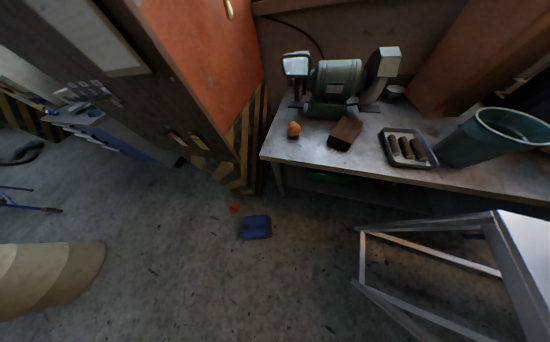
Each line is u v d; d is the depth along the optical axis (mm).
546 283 218
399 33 547
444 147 404
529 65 340
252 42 657
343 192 1078
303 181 1186
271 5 561
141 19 171
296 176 1225
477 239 849
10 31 235
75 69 289
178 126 405
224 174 839
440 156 419
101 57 221
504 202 523
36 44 249
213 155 547
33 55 282
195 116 333
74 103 1201
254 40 673
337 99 553
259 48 753
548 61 478
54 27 191
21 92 1262
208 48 407
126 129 1123
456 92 440
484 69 369
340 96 516
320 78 478
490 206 564
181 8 305
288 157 518
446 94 461
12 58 1020
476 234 848
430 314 659
